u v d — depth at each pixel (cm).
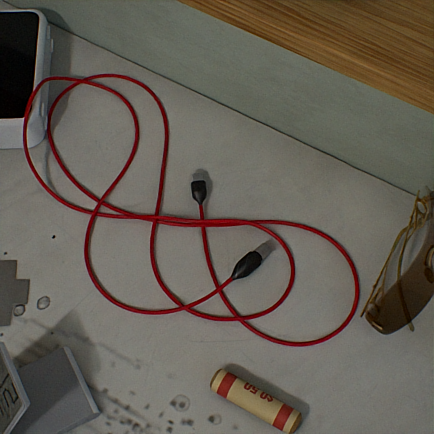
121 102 87.0
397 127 75.2
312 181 82.1
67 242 78.8
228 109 86.5
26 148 80.2
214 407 70.8
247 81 81.8
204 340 73.9
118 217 79.6
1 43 85.2
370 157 80.8
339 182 82.1
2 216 80.2
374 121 76.3
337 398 71.2
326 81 75.5
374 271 77.2
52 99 87.2
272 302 75.7
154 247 78.5
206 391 71.5
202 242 78.8
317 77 75.8
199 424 70.1
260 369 72.5
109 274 77.1
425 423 70.1
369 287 76.4
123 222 79.8
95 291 76.2
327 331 74.3
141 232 79.3
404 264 77.6
